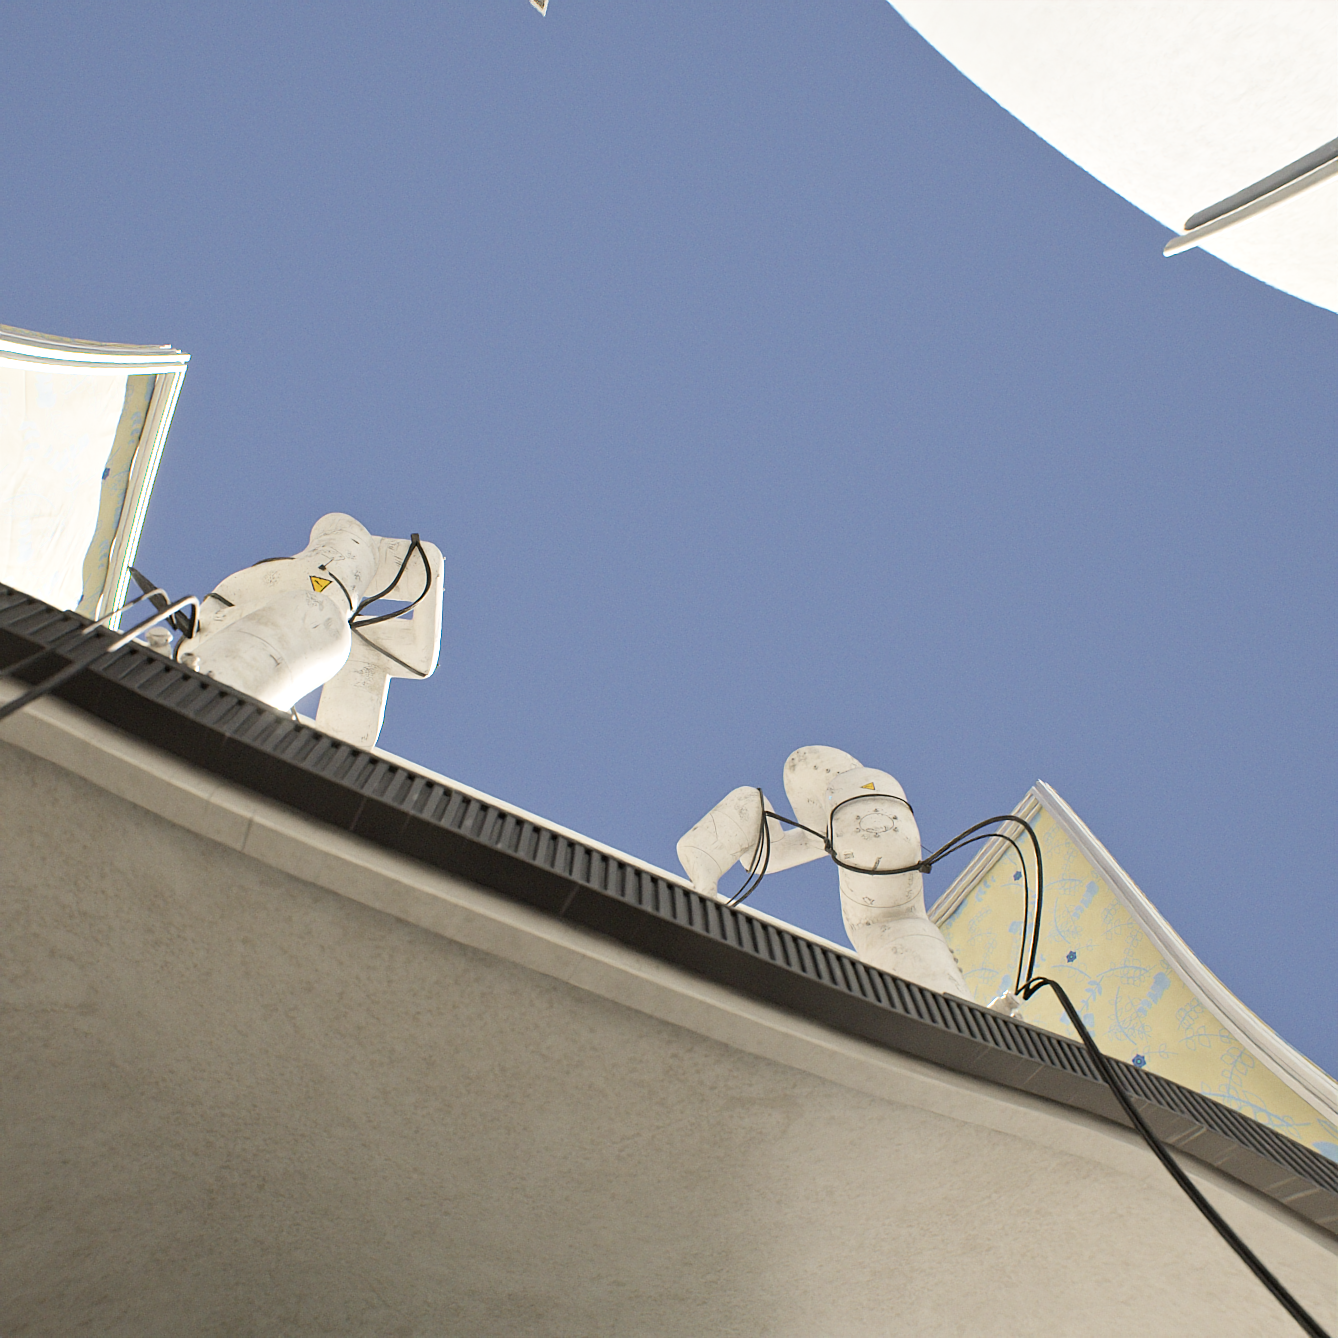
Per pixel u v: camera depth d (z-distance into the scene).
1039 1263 0.705
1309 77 4.492
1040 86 4.971
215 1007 0.555
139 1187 0.656
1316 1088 0.885
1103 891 1.306
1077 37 4.629
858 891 0.883
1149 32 4.484
